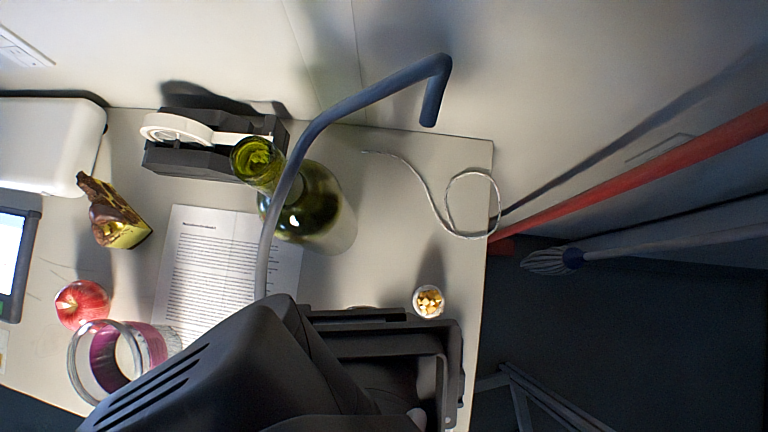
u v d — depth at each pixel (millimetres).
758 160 419
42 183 433
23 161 438
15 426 1186
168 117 397
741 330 1239
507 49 310
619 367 1229
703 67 274
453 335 181
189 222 492
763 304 1256
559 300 1284
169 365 72
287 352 73
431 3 268
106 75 427
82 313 410
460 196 496
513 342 1258
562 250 1066
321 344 99
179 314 467
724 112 332
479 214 491
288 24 312
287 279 475
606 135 442
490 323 1273
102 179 508
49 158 438
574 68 320
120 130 524
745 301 1262
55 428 1190
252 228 489
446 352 183
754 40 226
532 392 917
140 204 500
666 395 1200
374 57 351
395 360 171
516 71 341
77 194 470
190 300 471
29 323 464
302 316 99
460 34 300
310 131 137
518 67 334
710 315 1256
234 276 477
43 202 503
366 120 502
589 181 627
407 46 327
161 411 51
